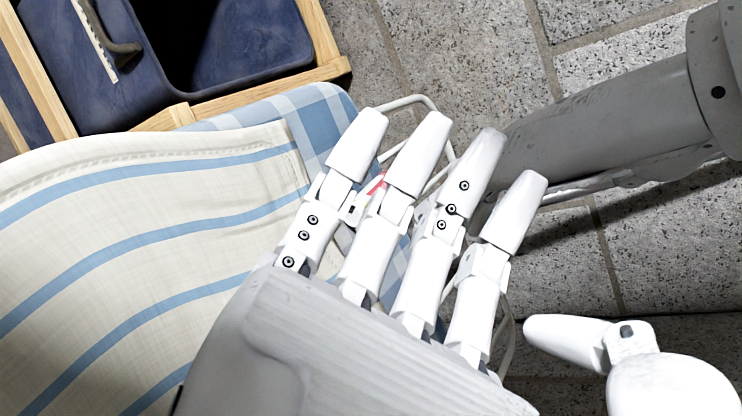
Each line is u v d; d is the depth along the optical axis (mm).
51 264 180
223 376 76
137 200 211
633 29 598
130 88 609
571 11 624
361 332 99
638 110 157
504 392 111
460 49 720
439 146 164
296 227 144
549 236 767
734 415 86
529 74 684
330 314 100
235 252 246
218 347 84
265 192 269
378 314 129
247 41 843
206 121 255
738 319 651
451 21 710
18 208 174
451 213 167
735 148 152
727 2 131
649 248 696
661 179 247
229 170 252
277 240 268
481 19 687
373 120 156
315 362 80
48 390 172
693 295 690
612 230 713
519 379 721
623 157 167
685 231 661
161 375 206
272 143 279
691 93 149
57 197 185
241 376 75
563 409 629
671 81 152
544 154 180
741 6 128
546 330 141
